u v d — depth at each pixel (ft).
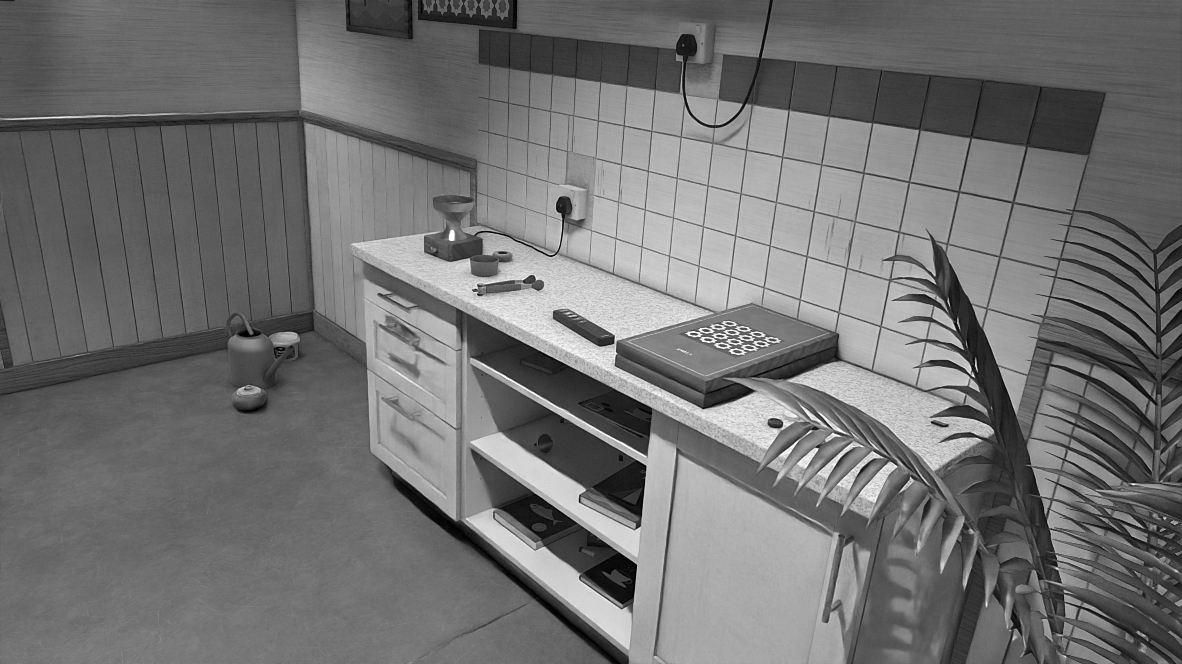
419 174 9.744
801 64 5.757
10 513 8.101
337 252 11.801
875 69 5.379
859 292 5.778
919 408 5.311
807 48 5.712
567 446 7.556
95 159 10.257
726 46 6.204
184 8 10.413
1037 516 4.151
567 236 7.997
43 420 9.828
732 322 6.051
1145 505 2.864
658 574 5.778
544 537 7.447
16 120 9.567
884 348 5.722
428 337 7.501
